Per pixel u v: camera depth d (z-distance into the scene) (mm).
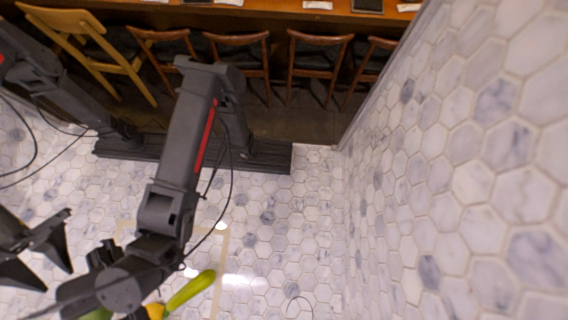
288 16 1263
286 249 707
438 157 294
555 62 169
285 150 782
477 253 223
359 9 1226
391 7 1244
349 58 1813
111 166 806
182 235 321
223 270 686
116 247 386
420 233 317
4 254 314
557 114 165
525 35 194
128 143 735
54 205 758
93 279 293
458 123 264
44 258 699
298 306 652
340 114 1860
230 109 440
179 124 327
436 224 286
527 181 182
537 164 176
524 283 177
